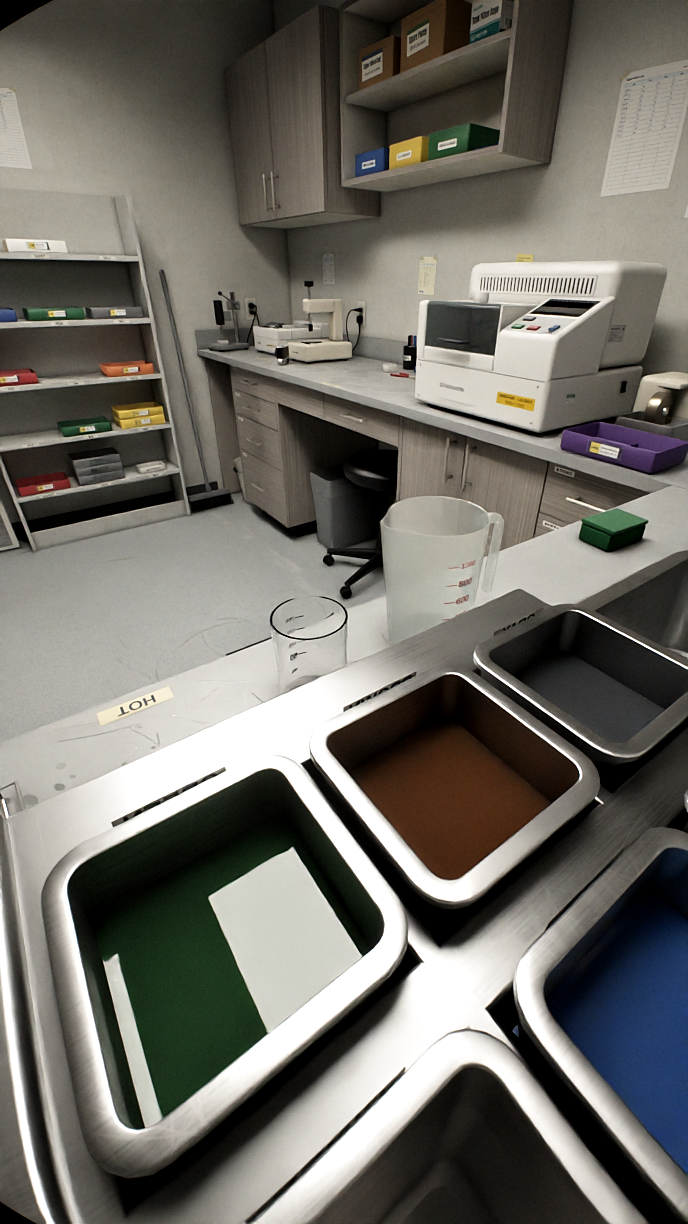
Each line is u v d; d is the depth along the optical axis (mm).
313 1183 124
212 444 3246
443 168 1745
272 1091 167
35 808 233
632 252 1526
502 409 1388
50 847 217
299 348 2434
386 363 2497
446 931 208
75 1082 139
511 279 1453
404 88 1806
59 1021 166
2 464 2444
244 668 535
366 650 563
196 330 2869
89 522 2820
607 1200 121
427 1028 166
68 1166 138
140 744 446
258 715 285
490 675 289
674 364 1532
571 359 1261
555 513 1334
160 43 2253
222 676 524
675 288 1466
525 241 1787
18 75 2037
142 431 2752
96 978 173
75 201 2333
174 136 2440
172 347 2855
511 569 725
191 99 2413
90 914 200
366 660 328
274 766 231
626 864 194
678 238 1422
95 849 196
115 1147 128
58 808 233
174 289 2732
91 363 2657
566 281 1327
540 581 697
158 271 2652
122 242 2504
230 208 2714
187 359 2930
